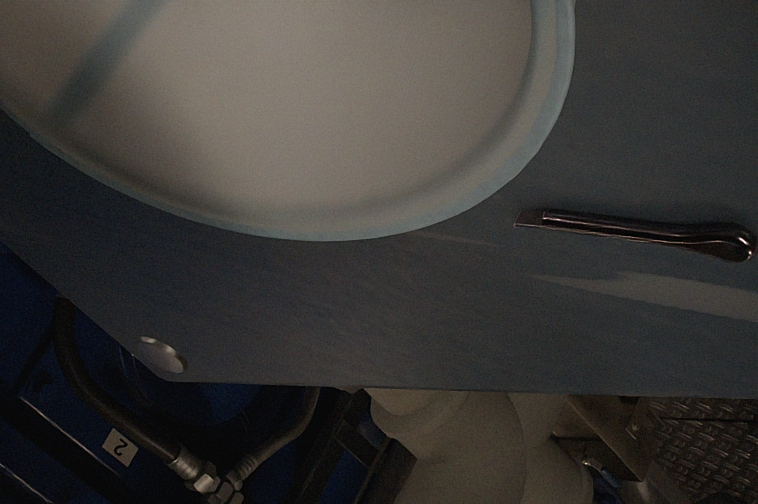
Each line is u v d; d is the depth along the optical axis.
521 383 0.257
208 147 0.157
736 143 0.176
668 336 0.221
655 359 0.229
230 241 0.262
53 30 0.155
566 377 0.247
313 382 0.299
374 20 0.153
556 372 0.248
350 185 0.144
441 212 0.134
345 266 0.250
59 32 0.155
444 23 0.143
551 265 0.219
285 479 2.157
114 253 0.290
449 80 0.137
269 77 0.157
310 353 0.288
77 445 1.923
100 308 0.319
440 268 0.236
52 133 0.157
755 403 2.030
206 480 1.834
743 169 0.180
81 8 0.156
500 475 0.721
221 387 2.016
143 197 0.159
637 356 0.231
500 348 0.250
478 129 0.126
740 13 0.158
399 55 0.147
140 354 0.332
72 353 1.758
